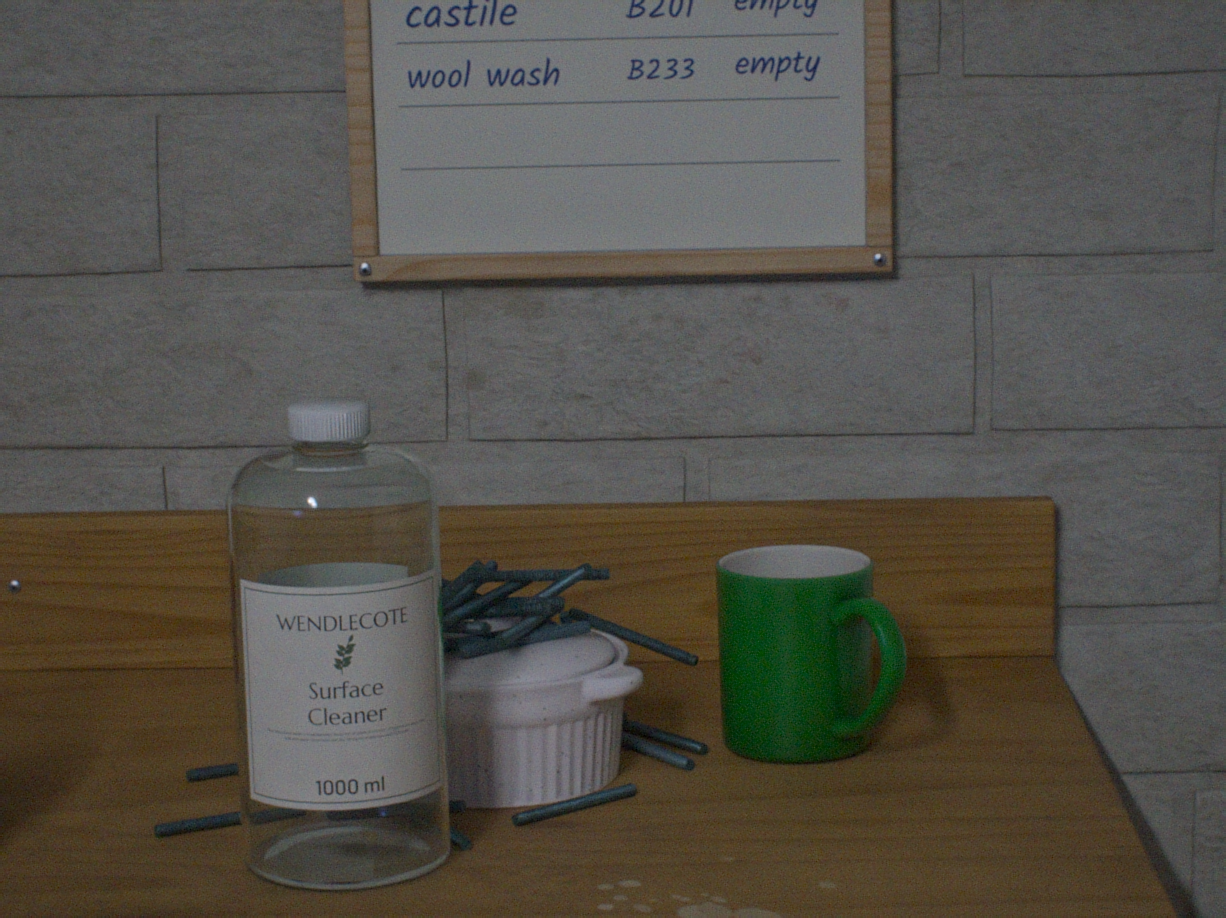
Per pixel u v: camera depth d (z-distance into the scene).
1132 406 1.601
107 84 1.586
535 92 1.568
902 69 1.571
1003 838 1.293
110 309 1.609
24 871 1.279
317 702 1.222
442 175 1.578
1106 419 1.603
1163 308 1.591
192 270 1.607
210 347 1.611
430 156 1.576
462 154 1.575
